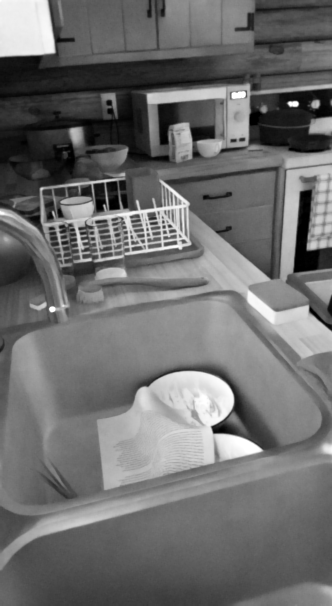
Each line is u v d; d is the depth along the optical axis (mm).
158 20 1881
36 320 777
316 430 536
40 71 2147
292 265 2181
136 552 446
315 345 655
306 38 2399
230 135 2094
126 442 760
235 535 472
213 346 825
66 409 812
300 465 459
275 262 2207
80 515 423
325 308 1538
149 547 448
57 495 673
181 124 1924
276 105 2425
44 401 782
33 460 652
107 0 1805
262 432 700
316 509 487
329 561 514
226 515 457
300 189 2011
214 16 1926
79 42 1845
